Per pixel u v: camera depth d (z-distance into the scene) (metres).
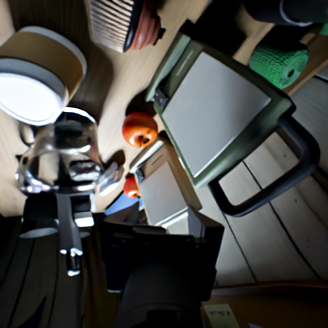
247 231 0.317
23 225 0.273
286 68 0.184
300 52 0.170
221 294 0.313
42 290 0.592
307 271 0.217
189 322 0.062
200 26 0.165
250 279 0.285
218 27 0.172
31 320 0.509
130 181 0.398
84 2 0.118
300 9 0.116
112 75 0.189
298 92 0.253
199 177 0.149
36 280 0.600
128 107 0.245
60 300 0.601
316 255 0.211
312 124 0.234
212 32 0.176
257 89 0.098
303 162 0.082
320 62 0.217
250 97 0.104
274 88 0.089
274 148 0.285
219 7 0.153
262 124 0.099
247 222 0.321
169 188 0.287
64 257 0.710
